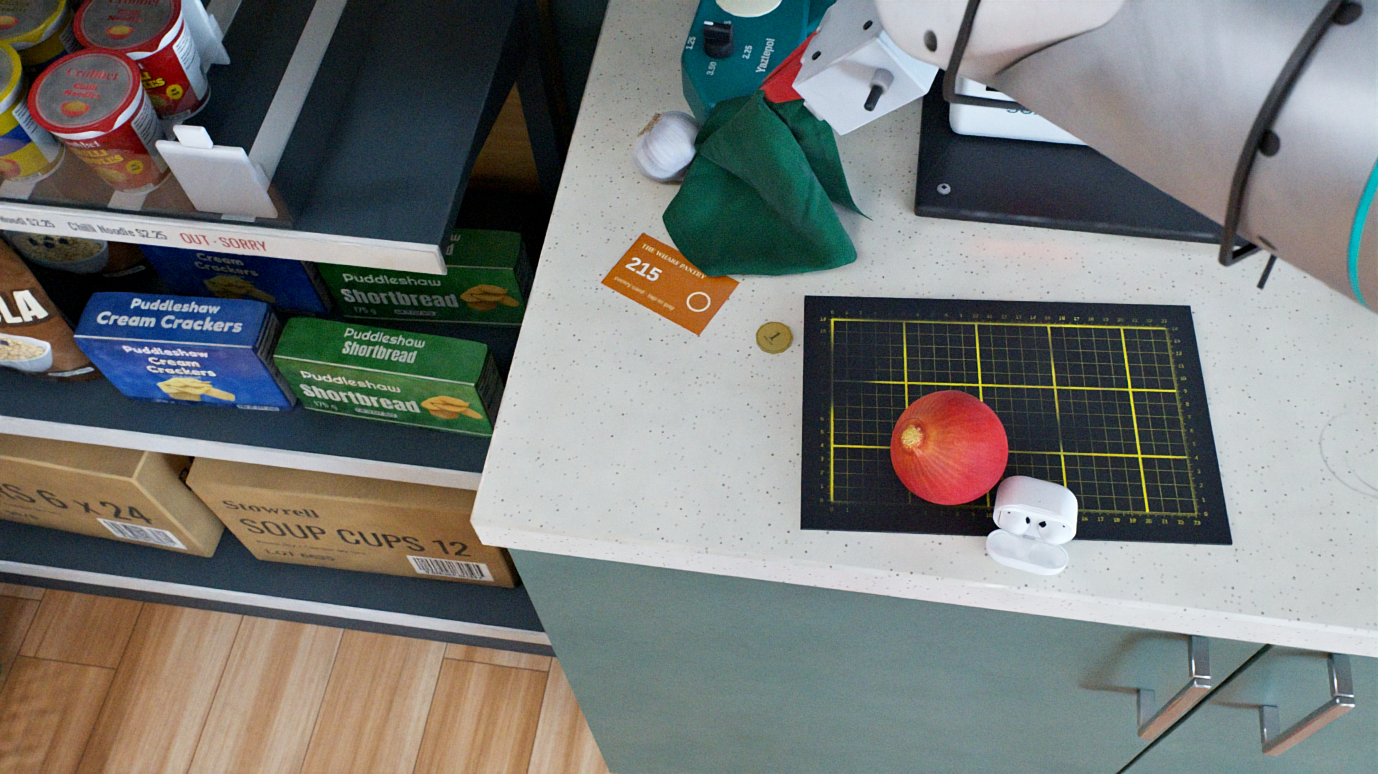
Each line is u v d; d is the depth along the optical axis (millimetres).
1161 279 851
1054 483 751
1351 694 798
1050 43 419
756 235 879
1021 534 746
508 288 1260
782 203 843
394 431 1267
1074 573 742
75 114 915
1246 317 832
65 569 1611
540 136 1287
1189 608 729
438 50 1074
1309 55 338
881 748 1201
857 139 926
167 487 1479
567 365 831
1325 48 335
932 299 845
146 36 956
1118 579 739
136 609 1729
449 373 1173
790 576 772
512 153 1365
